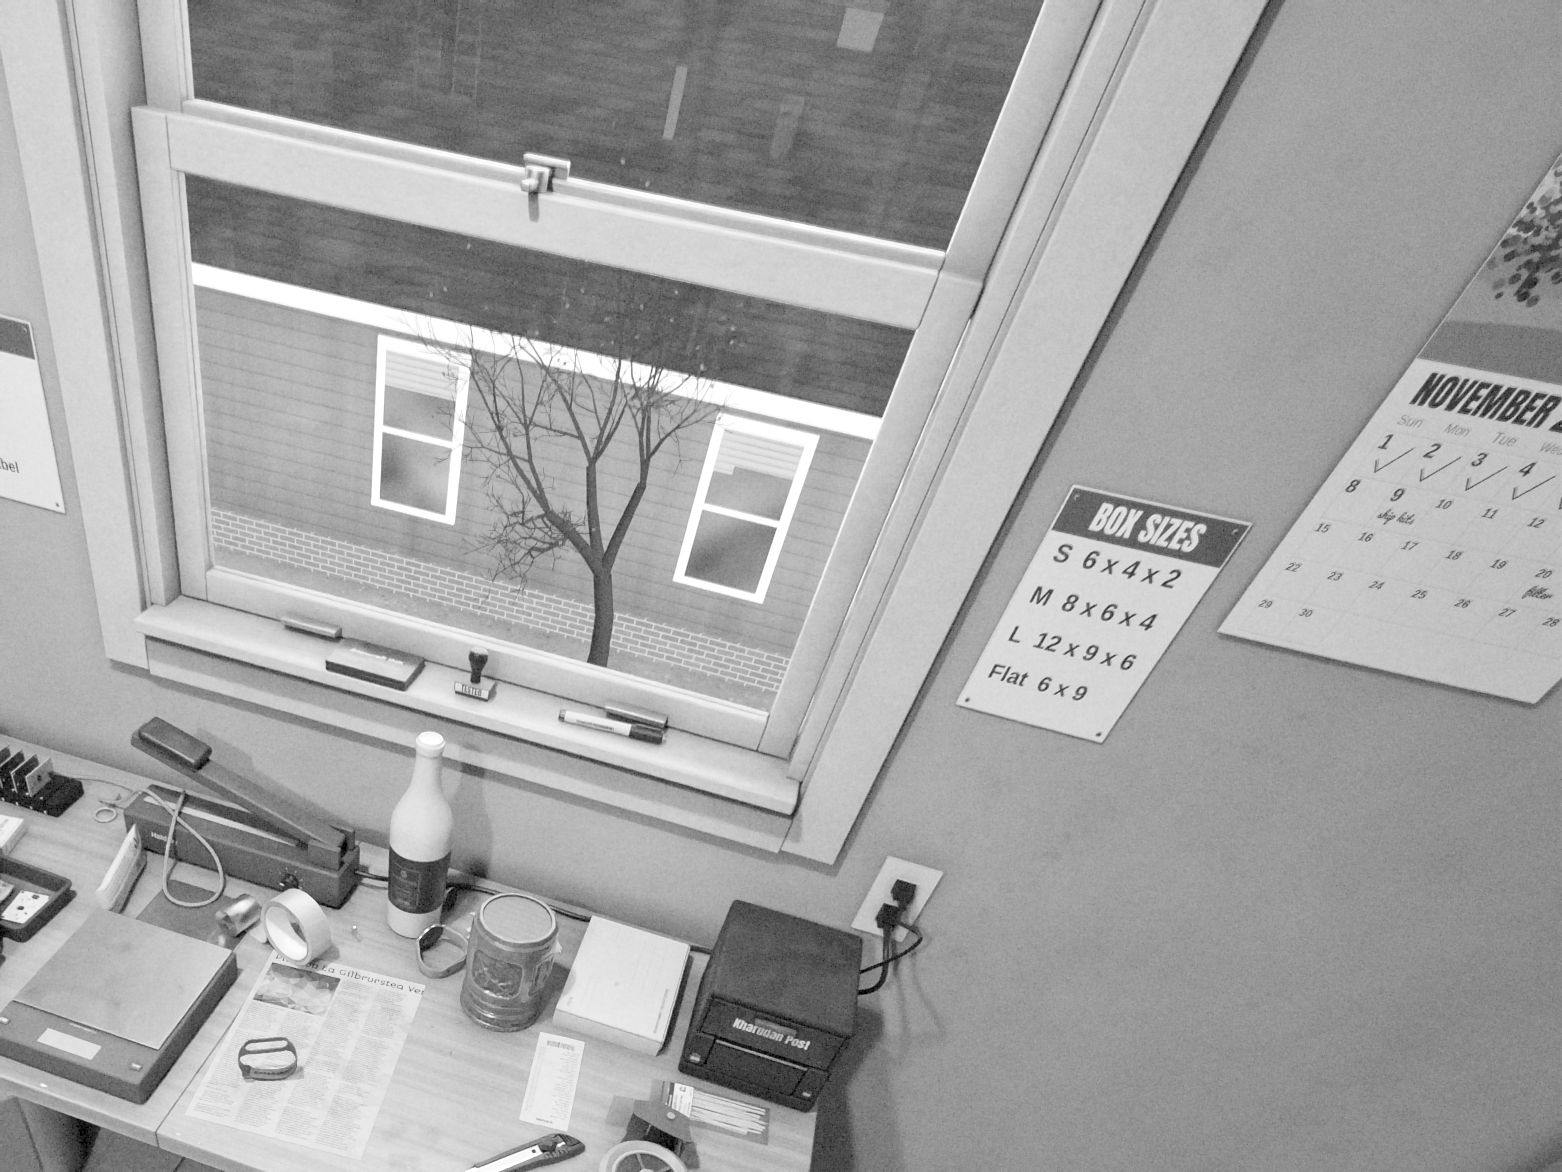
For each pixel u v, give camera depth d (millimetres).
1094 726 1051
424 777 1173
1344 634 926
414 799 1195
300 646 1287
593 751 1213
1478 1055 1176
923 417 946
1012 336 845
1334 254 768
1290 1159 1363
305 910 1228
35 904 1303
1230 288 797
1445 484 835
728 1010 1147
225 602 1327
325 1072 1179
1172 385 847
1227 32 701
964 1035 1393
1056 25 779
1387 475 842
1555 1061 1153
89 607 1355
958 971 1323
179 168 997
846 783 1172
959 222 872
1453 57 686
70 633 1396
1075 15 772
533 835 1390
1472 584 874
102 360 1100
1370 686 953
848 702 1105
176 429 1182
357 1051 1205
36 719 1531
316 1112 1139
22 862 1317
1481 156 713
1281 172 748
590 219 921
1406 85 702
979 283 869
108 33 926
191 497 1237
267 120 975
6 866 1328
